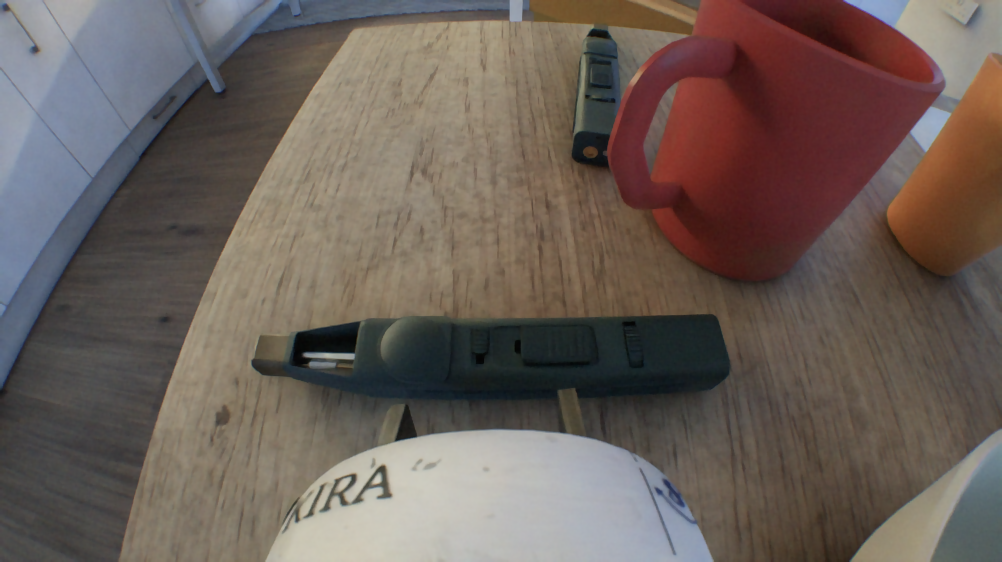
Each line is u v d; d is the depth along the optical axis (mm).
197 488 110
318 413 126
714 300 146
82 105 1086
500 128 207
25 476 717
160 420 122
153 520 102
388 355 114
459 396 121
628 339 116
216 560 97
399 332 117
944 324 134
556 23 291
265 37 2128
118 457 776
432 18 2078
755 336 137
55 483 719
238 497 109
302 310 148
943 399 115
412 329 118
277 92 1679
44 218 991
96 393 869
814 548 94
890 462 105
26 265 930
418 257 160
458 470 51
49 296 1062
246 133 1500
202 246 1156
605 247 161
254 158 1395
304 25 2166
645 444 118
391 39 281
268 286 154
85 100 1095
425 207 176
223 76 1858
